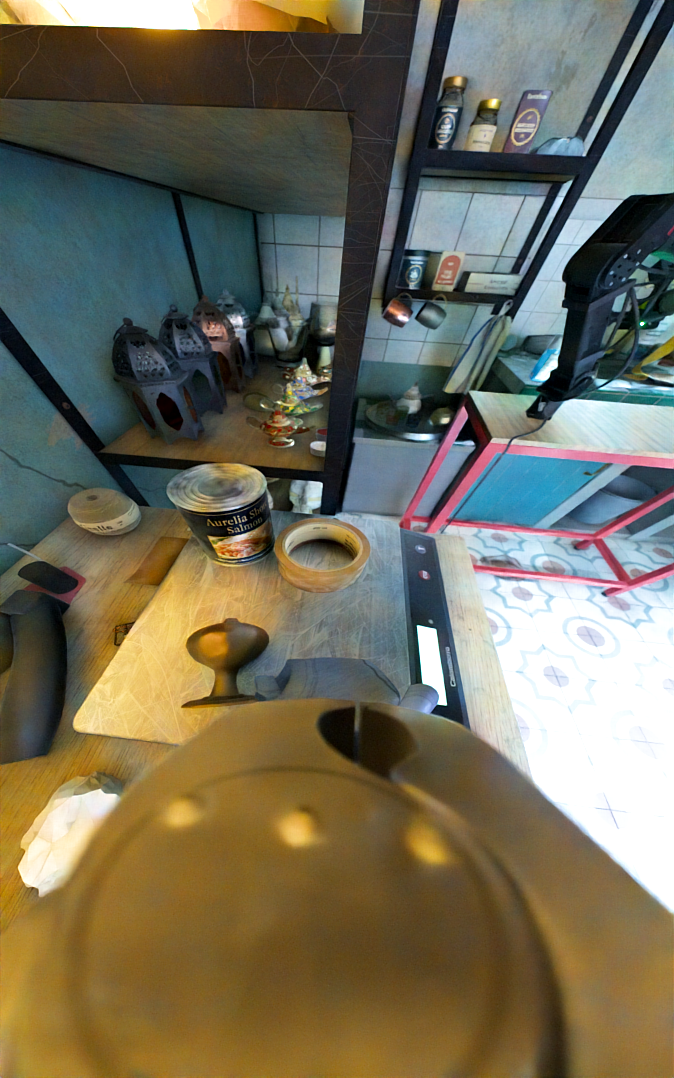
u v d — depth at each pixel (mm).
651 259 948
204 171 380
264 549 330
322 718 78
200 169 370
